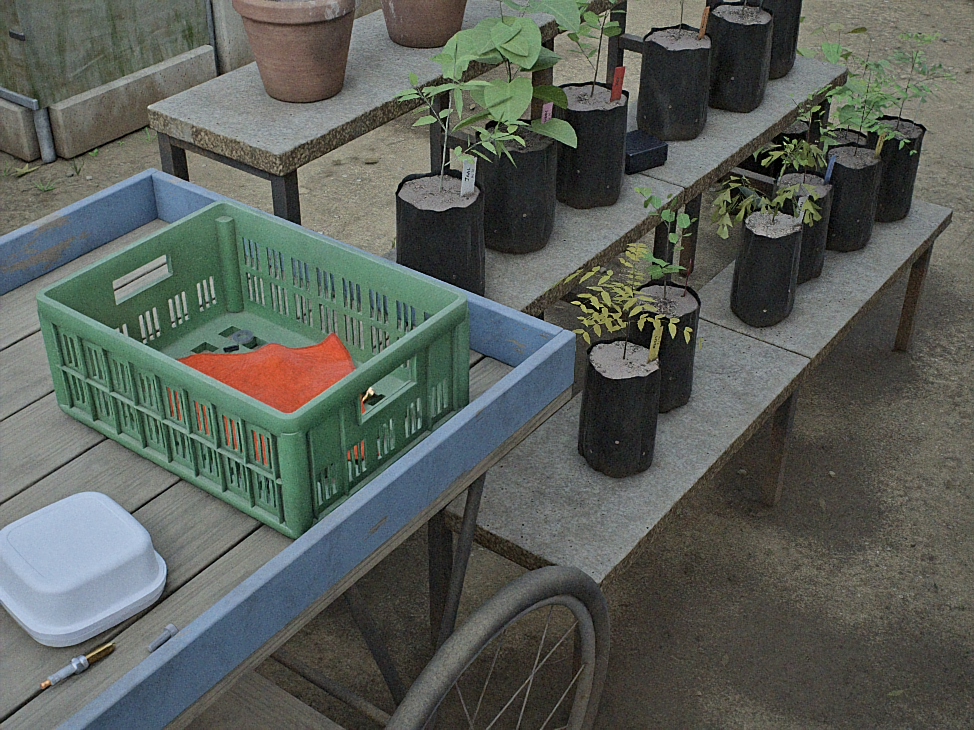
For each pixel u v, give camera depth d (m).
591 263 2.177
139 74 3.985
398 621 2.338
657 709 2.172
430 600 2.223
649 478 2.101
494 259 2.161
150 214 1.960
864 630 2.326
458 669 1.479
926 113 4.210
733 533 2.539
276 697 1.759
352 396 1.346
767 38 2.588
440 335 1.445
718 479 2.674
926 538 2.530
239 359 1.639
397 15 2.203
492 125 2.162
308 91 2.024
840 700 2.194
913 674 2.240
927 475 2.687
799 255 2.432
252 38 1.990
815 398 2.908
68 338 1.473
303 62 1.985
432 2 2.173
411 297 1.523
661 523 2.033
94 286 1.529
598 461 2.097
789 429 2.498
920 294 2.982
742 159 2.556
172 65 4.069
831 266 2.667
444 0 2.179
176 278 1.635
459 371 1.512
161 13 4.006
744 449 2.756
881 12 5.000
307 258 1.605
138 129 4.055
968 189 3.766
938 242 3.505
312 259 1.600
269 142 1.921
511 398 1.503
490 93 1.990
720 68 2.620
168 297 1.635
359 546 1.342
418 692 1.453
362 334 1.716
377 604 2.373
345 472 1.389
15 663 1.239
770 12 2.622
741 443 2.222
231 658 1.224
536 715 2.161
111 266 1.539
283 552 1.259
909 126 2.773
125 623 1.284
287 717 1.731
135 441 1.484
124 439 1.488
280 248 1.628
